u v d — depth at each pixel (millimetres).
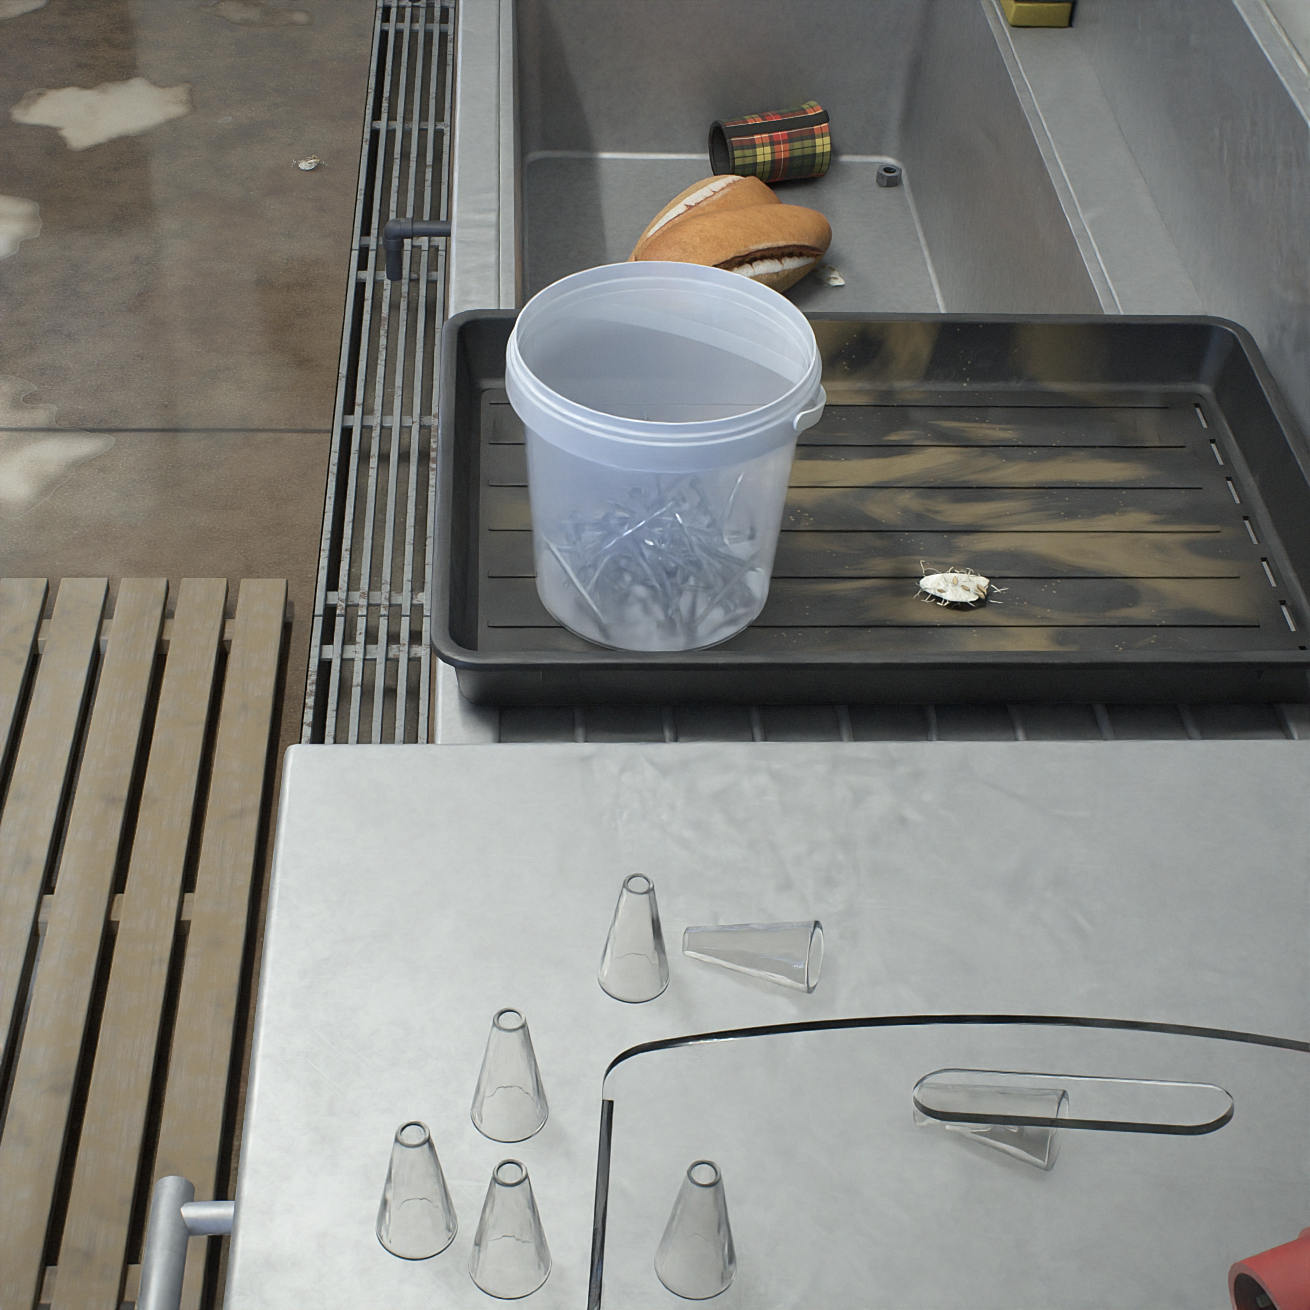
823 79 2486
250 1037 2249
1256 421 1557
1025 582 1452
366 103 3892
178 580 2816
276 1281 911
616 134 2514
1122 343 1623
